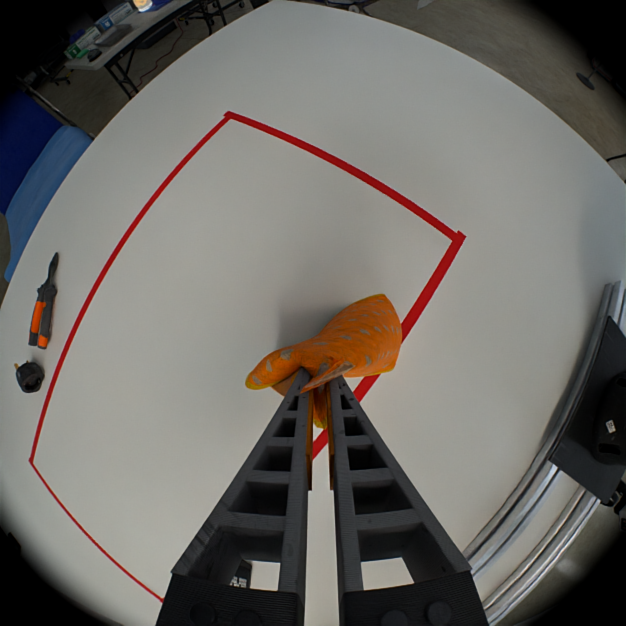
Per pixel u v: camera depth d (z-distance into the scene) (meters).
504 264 0.319
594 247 0.311
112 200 0.369
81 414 0.327
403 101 0.360
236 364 0.323
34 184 0.697
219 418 0.316
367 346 0.149
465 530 0.275
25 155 0.676
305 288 0.330
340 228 0.336
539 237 0.320
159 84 0.407
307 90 0.372
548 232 0.320
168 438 0.316
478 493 0.282
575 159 0.333
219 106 0.379
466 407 0.300
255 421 0.314
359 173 0.345
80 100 1.630
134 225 0.358
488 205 0.330
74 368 0.337
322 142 0.355
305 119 0.363
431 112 0.355
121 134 0.392
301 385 0.090
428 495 0.288
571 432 0.239
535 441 0.285
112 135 0.395
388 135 0.352
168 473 0.310
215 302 0.334
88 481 0.312
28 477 0.317
